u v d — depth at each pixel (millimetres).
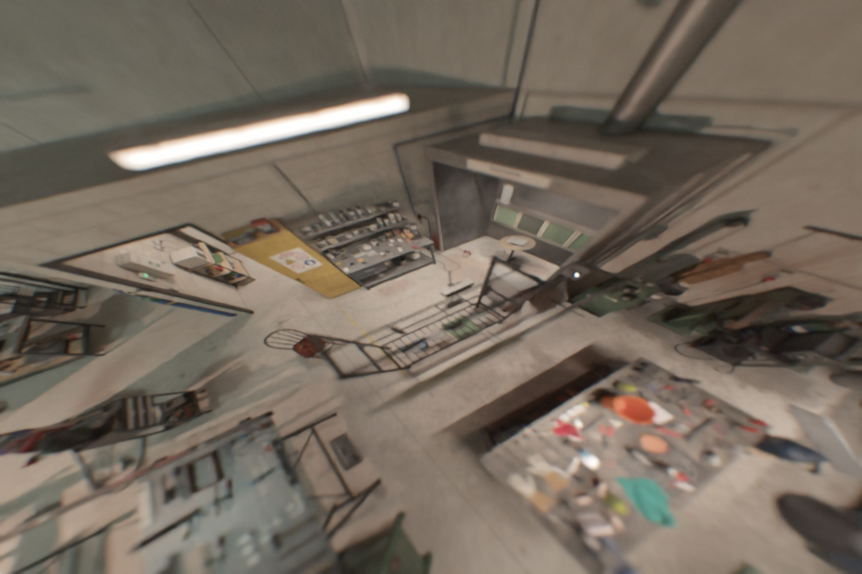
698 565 1727
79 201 1632
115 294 4485
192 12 2535
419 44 2702
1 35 2198
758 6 1277
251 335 3526
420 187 3008
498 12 2014
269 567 1404
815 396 2350
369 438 2474
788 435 2170
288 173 2114
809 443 2119
